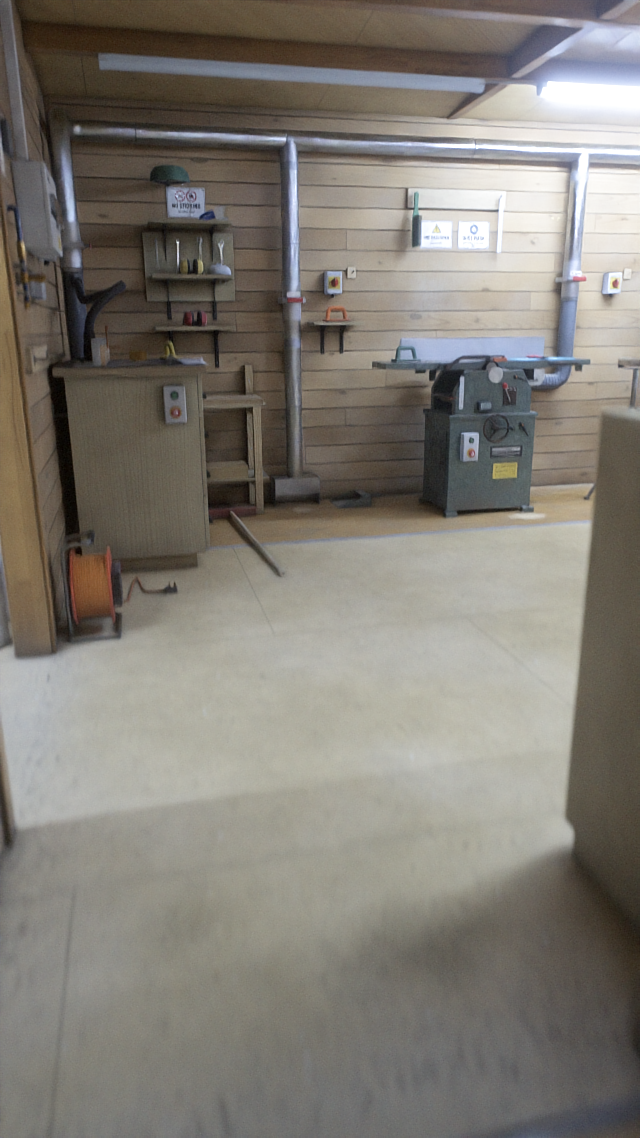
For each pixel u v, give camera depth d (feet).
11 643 8.988
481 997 4.193
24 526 8.181
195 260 14.010
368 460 16.466
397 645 8.826
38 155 11.716
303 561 12.047
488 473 14.785
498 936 4.608
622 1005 4.141
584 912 4.792
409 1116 3.571
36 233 8.789
